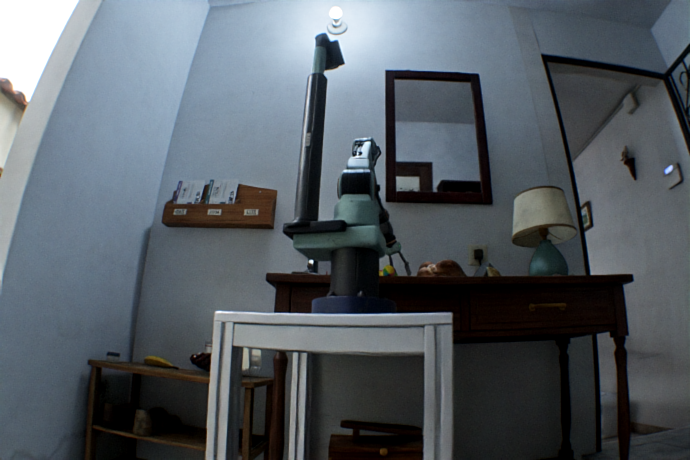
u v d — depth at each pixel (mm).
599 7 1871
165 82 1648
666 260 1980
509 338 1351
